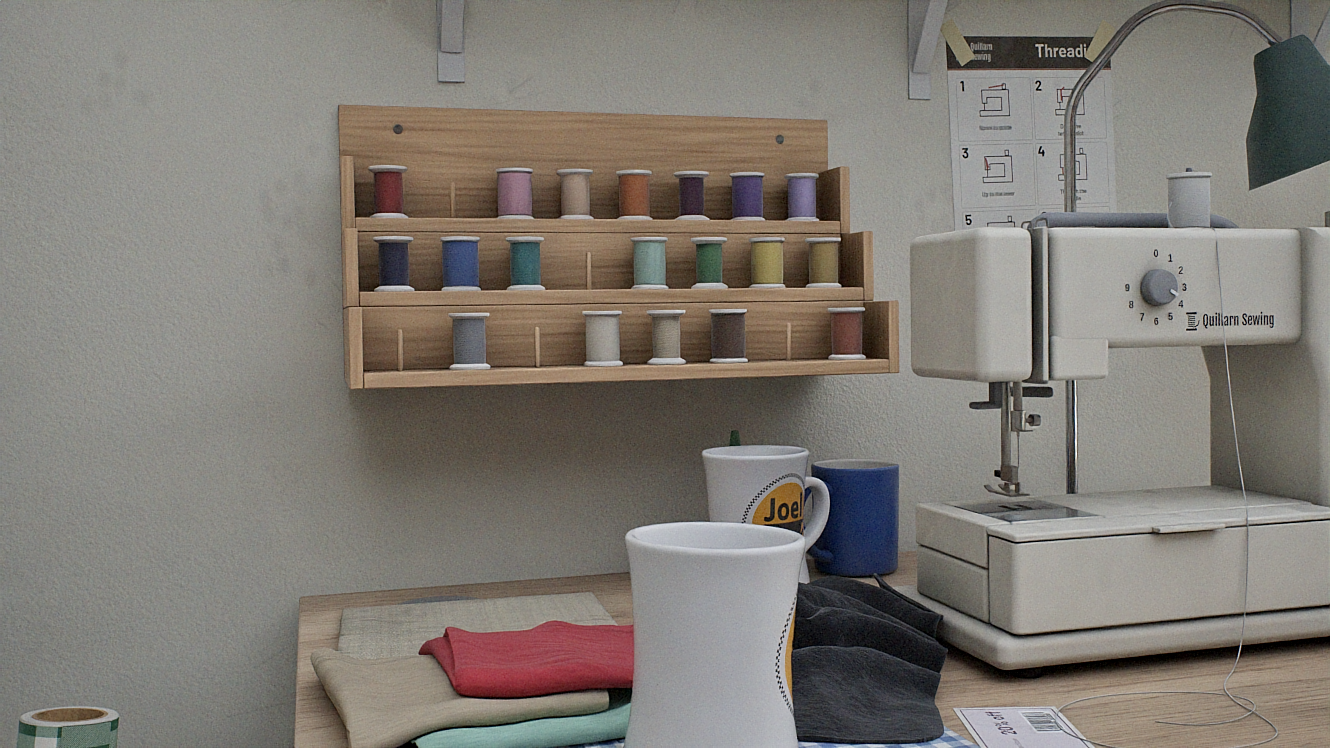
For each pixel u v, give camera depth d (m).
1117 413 1.337
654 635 0.598
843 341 1.086
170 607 1.075
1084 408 1.325
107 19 1.050
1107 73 1.322
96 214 1.052
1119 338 0.848
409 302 1.018
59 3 1.040
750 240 1.122
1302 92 1.081
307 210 1.099
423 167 1.116
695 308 1.086
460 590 1.097
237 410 1.087
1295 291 0.887
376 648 0.886
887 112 1.253
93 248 1.052
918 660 0.789
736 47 1.207
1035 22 1.298
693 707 0.588
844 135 1.240
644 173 1.132
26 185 1.036
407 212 1.114
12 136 1.032
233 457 1.087
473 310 1.033
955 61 1.272
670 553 0.586
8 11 1.029
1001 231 0.822
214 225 1.078
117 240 1.057
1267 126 1.096
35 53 1.036
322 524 1.109
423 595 1.079
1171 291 0.845
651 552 0.593
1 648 1.039
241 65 1.081
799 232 1.165
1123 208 1.333
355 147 1.100
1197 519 0.833
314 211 1.101
